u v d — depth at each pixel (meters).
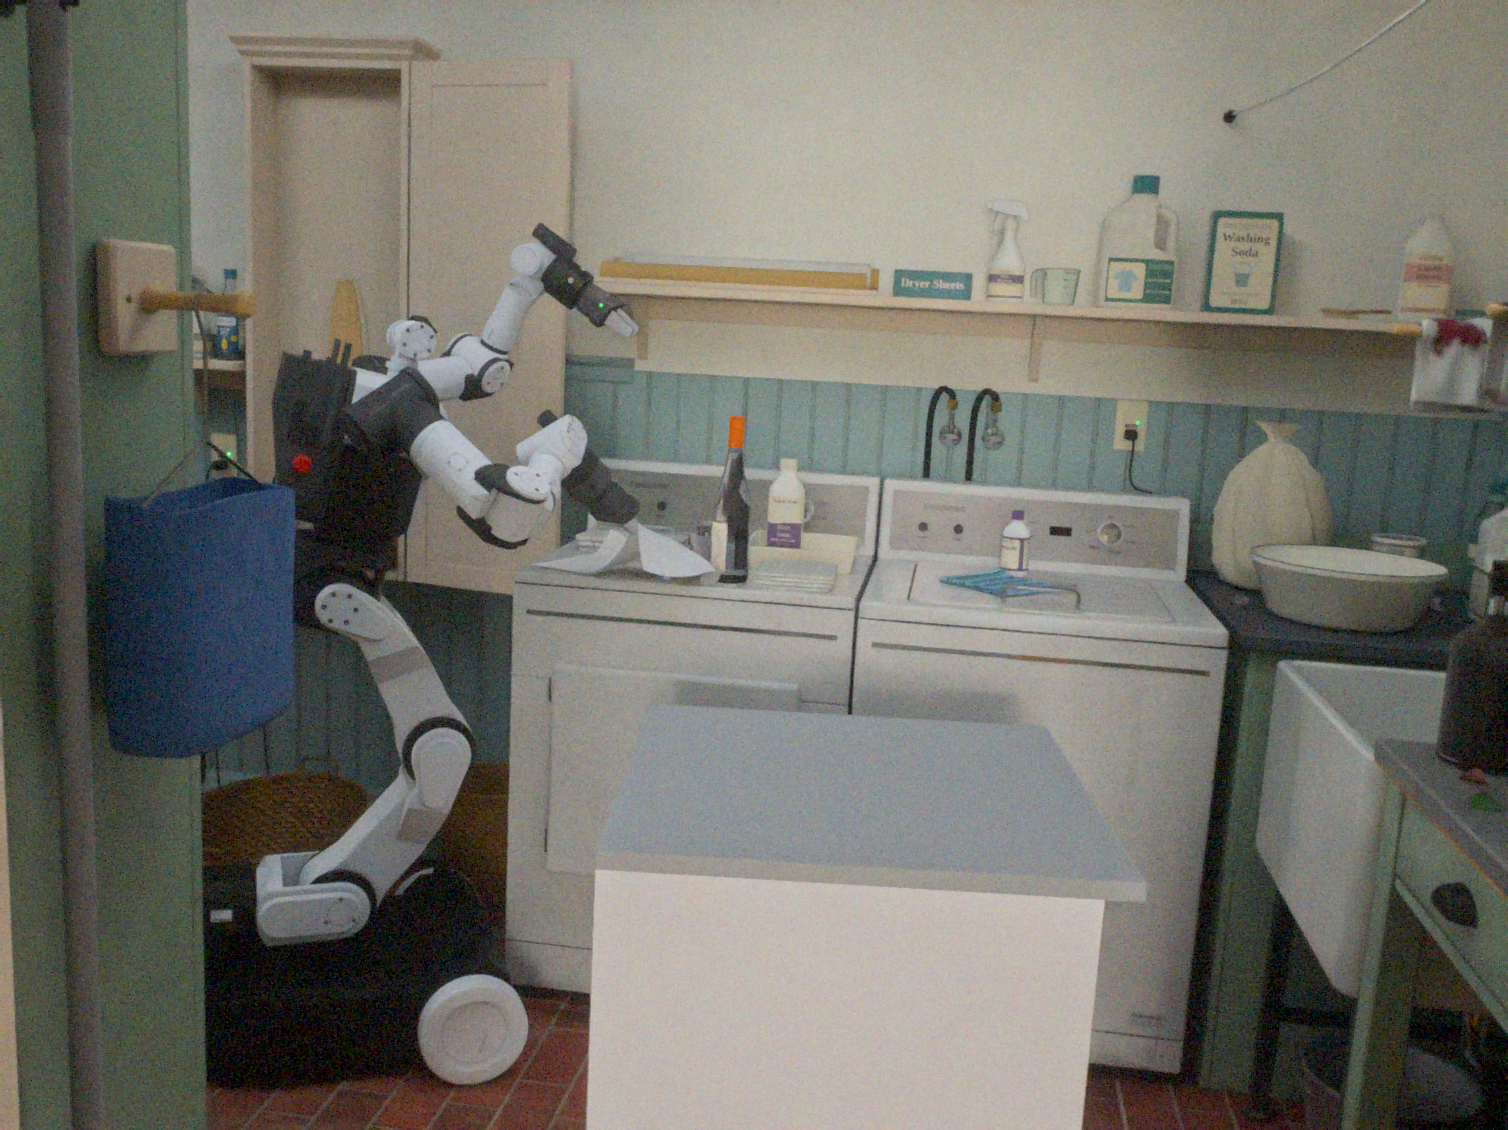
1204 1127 2.585
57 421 1.000
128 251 1.101
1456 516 3.141
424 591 3.552
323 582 2.562
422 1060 2.673
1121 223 3.004
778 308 3.279
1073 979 1.530
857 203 3.229
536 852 2.872
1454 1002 1.957
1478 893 1.572
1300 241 3.096
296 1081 2.578
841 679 2.712
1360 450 3.149
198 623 1.084
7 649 1.024
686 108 3.254
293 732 3.673
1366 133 3.040
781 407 3.335
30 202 1.011
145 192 1.150
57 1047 1.121
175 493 1.178
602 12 3.247
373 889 2.690
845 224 3.241
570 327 3.381
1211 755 2.595
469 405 3.270
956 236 3.208
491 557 3.308
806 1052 1.554
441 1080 2.607
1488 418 3.097
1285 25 3.029
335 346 2.668
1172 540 3.092
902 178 3.205
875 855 1.548
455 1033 2.575
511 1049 2.606
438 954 2.671
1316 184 3.072
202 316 3.429
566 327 3.383
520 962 2.919
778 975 1.539
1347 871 1.980
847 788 1.769
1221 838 2.688
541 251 2.890
